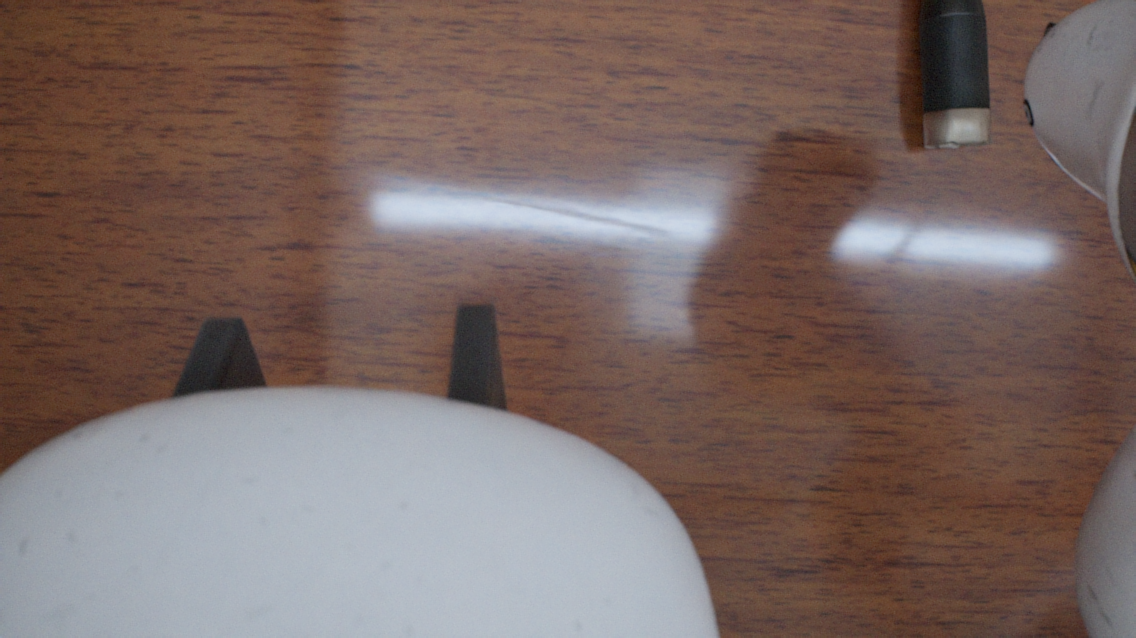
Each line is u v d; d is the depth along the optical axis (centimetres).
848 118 34.9
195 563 5.7
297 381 35.6
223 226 34.9
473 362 9.5
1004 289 35.8
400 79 34.4
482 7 34.2
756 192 35.2
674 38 34.5
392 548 6.0
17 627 5.5
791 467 36.4
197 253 35.0
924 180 35.3
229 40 34.1
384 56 34.3
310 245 35.0
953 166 35.2
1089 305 36.0
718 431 36.2
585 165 34.9
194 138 34.5
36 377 35.3
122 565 5.7
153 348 35.3
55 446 7.2
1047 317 36.0
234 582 5.6
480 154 34.8
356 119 34.5
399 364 35.6
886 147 35.1
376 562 5.9
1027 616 37.4
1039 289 35.8
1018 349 36.1
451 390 9.2
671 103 34.7
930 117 33.4
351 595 5.7
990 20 34.6
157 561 5.7
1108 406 36.4
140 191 34.6
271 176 34.7
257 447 6.6
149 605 5.5
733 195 35.2
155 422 7.0
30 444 35.6
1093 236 35.7
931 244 35.5
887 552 36.9
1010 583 37.2
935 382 36.2
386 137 34.7
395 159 34.7
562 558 6.4
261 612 5.5
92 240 34.8
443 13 34.2
